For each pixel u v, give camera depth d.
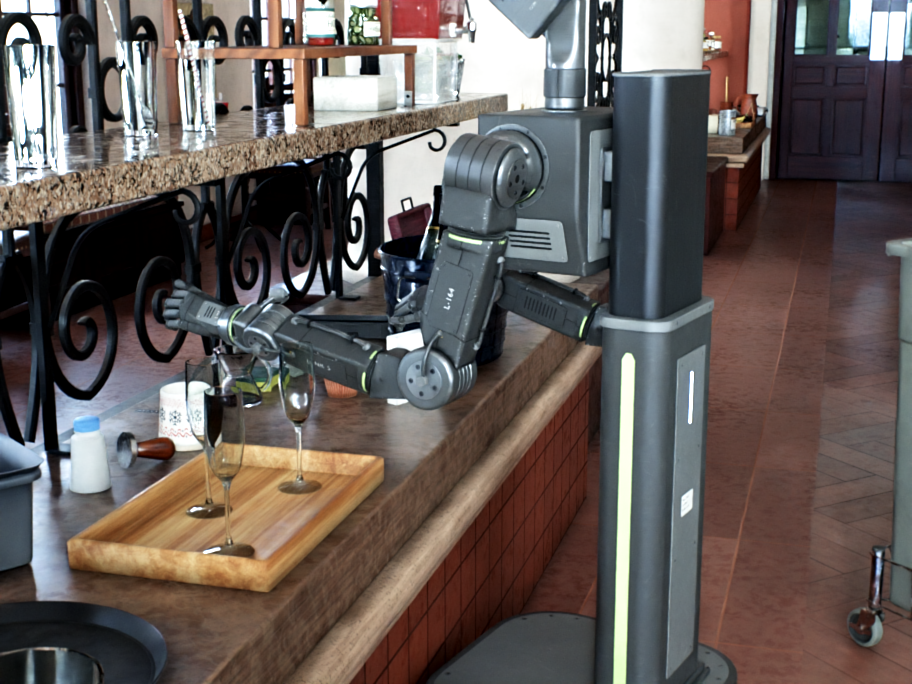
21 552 1.723
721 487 3.859
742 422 4.498
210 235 8.463
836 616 3.009
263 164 2.139
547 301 2.286
